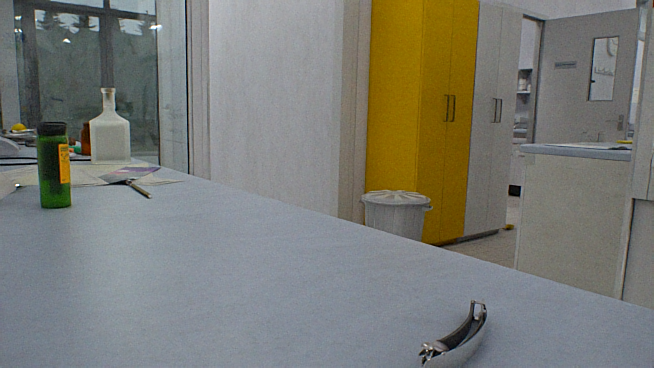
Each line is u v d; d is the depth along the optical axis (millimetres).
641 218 1816
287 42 4544
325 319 280
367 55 3736
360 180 3875
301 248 428
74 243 423
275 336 257
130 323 268
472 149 3819
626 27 4565
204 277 346
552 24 5132
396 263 391
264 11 4828
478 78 3740
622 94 4642
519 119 6468
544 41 5217
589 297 325
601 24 4742
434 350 228
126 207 586
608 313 298
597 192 2118
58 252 395
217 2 5639
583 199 2169
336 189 3770
